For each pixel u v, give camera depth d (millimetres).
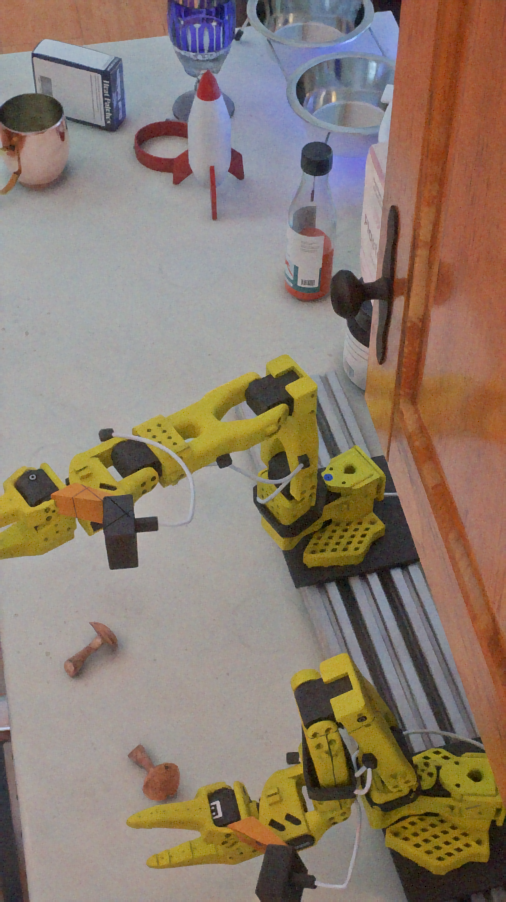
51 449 1619
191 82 2045
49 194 1892
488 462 773
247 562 1523
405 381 929
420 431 924
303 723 1113
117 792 1357
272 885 1141
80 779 1365
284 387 1297
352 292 903
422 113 790
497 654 822
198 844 1251
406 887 1261
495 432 754
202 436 1261
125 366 1700
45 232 1846
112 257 1817
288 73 2059
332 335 1733
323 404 1623
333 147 1881
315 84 1937
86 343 1723
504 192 685
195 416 1275
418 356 908
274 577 1511
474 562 852
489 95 686
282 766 1374
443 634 1432
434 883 1264
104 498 1164
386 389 964
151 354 1712
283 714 1410
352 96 1964
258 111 2004
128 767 1373
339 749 1121
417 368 914
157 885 1300
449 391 826
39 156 1845
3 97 2021
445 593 893
